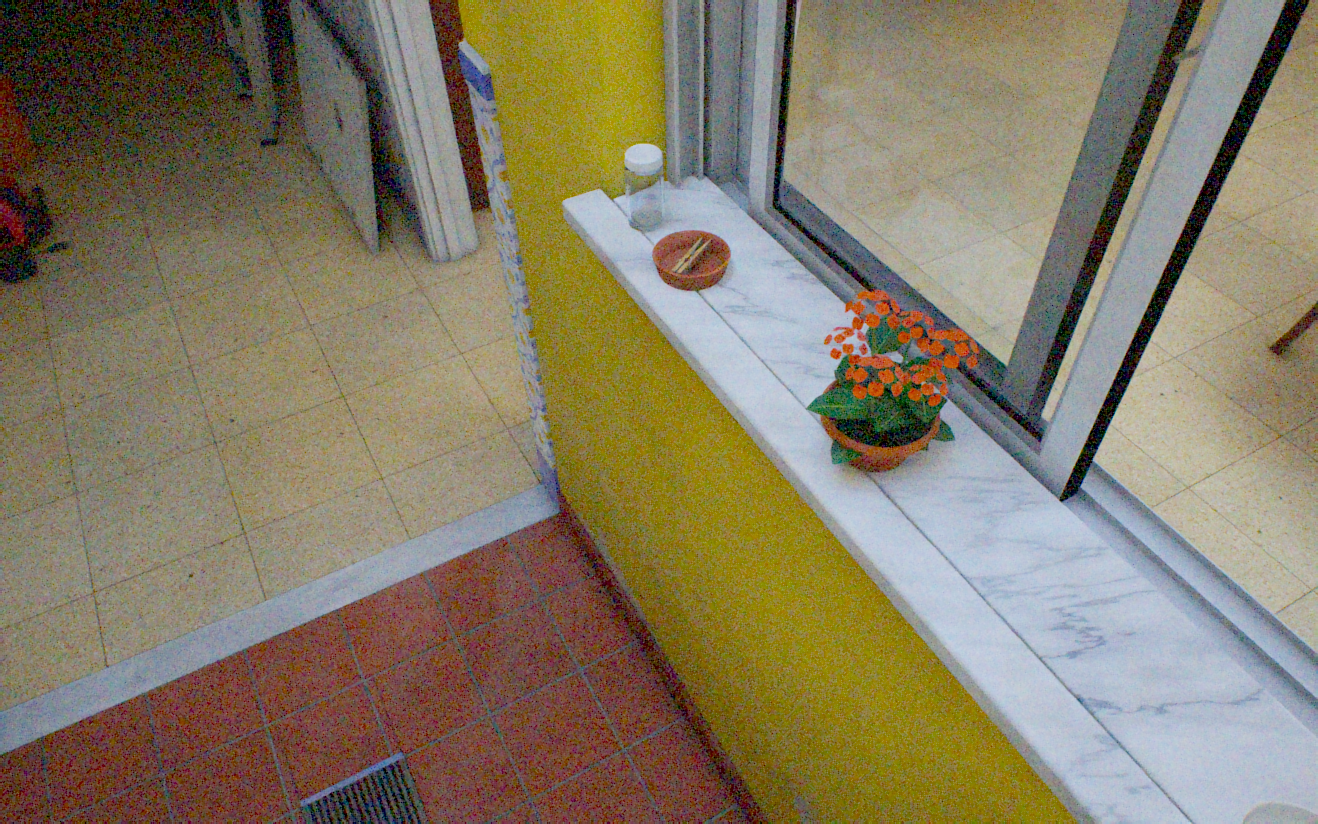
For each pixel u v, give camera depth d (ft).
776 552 3.863
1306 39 12.496
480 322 9.051
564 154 4.303
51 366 8.778
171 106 12.011
